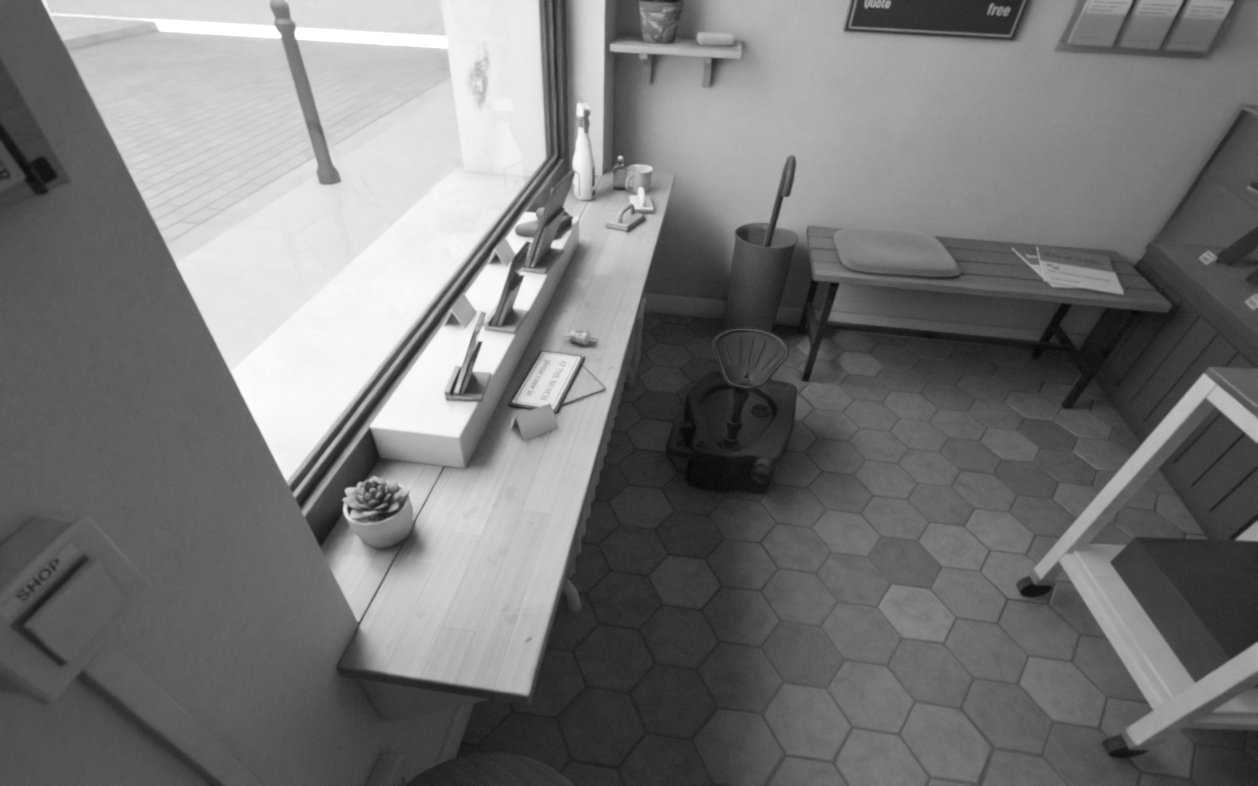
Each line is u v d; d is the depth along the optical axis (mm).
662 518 1744
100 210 378
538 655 757
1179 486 1864
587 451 1035
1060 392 2253
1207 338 1828
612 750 1268
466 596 816
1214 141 1908
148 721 453
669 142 2138
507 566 854
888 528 1739
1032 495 1854
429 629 779
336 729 763
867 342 2472
